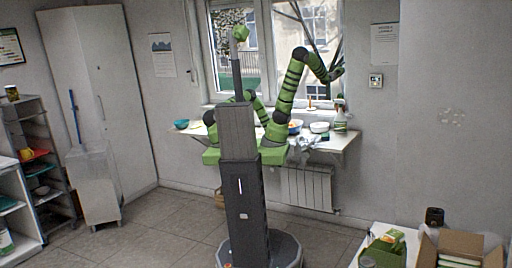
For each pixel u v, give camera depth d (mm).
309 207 3449
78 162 3491
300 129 3128
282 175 3483
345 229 3395
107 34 3815
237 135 2265
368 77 2904
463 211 1619
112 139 3990
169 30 3748
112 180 3627
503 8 1313
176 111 4078
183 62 3796
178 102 4017
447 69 1466
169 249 3364
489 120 1452
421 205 1705
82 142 4123
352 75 2962
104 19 3770
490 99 1426
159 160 4496
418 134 1606
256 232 2460
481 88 1429
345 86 3129
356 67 2925
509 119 1417
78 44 3597
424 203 1695
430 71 1500
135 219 3923
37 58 3852
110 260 3295
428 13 1435
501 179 1500
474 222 1611
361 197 3285
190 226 3692
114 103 3966
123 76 4026
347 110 3188
